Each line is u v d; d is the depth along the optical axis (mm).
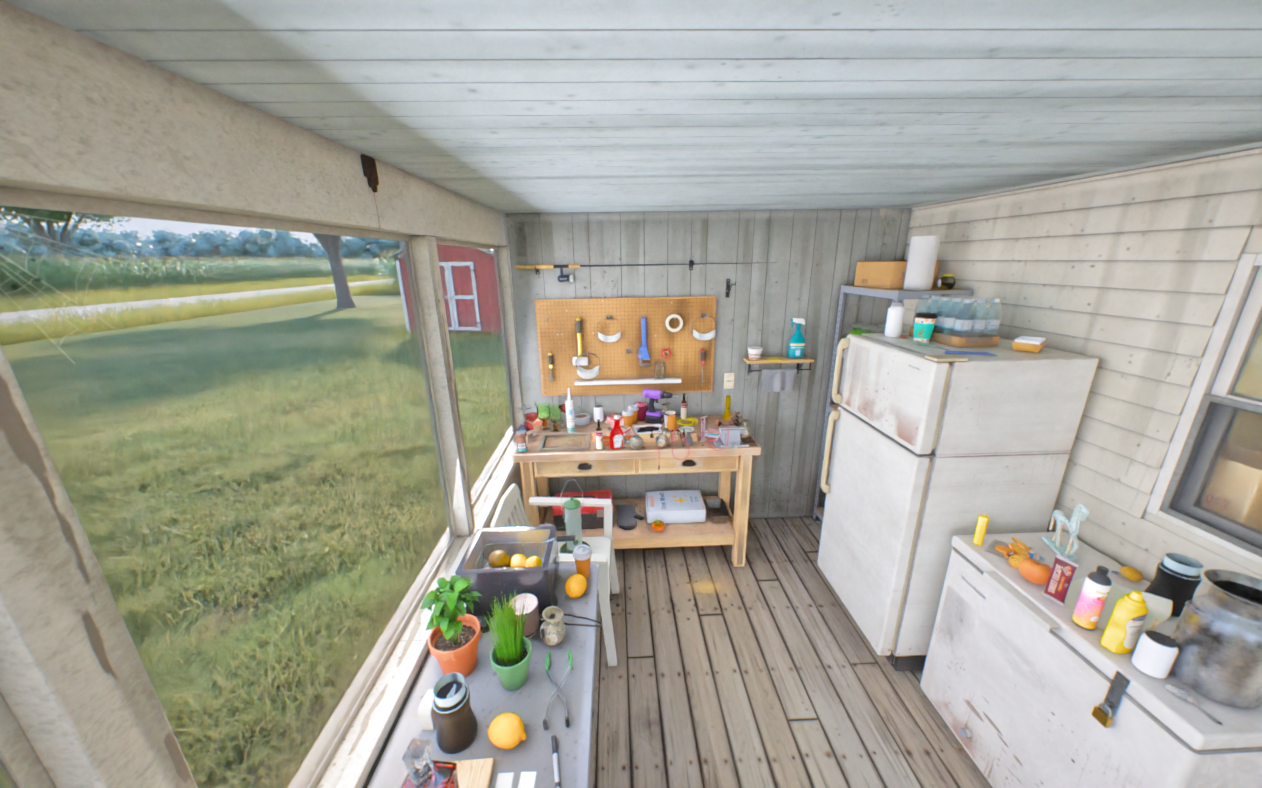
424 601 1310
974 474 1852
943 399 1759
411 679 1338
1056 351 1847
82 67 568
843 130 1063
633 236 2833
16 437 500
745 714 1994
